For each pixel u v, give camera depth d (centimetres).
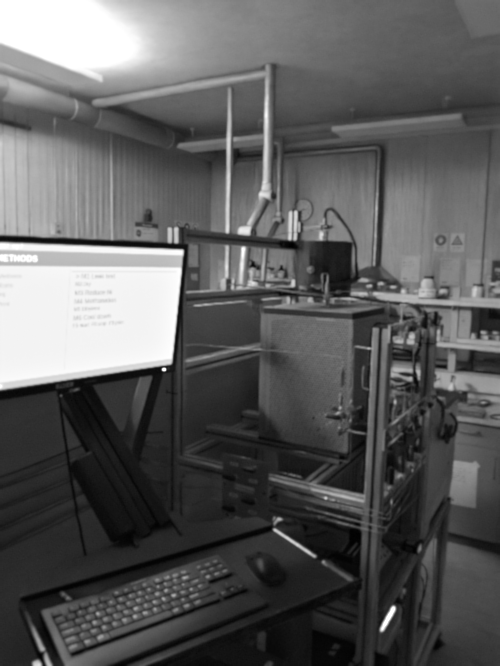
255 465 167.6
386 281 619.0
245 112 560.9
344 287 243.2
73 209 563.0
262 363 194.6
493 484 350.7
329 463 186.5
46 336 125.9
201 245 759.1
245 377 267.6
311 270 239.7
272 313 189.5
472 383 398.9
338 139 667.3
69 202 557.8
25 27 360.2
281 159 656.6
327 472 178.3
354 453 197.9
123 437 149.7
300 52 397.3
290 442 190.0
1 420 153.1
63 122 542.7
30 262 118.8
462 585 323.0
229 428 208.8
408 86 466.4
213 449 208.6
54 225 538.5
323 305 203.7
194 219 740.7
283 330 187.3
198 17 342.9
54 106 476.1
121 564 123.9
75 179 561.9
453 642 272.6
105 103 507.4
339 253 239.5
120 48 395.7
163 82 470.8
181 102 529.7
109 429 141.9
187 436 230.2
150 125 583.8
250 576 123.0
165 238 692.2
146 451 208.2
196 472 186.0
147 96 483.0
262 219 732.7
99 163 587.9
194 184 734.4
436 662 258.3
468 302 386.9
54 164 536.5
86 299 131.2
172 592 112.2
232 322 253.4
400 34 361.0
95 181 585.3
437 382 411.1
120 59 417.7
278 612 109.4
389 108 533.8
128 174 626.8
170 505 193.2
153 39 378.7
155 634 100.9
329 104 526.0
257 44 384.4
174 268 148.6
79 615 103.6
